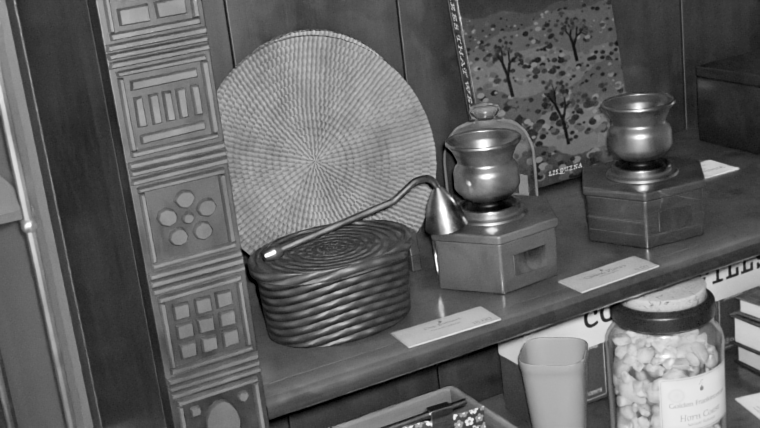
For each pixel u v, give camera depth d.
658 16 1.318
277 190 1.043
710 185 1.174
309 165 1.058
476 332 0.921
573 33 1.227
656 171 1.045
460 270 0.988
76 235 0.959
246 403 0.841
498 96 1.194
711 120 1.298
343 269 0.899
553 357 1.217
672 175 1.049
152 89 0.762
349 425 1.157
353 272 0.902
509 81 1.199
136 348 0.865
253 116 1.036
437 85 1.211
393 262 0.929
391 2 1.168
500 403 1.310
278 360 0.907
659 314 1.116
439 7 1.193
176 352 0.809
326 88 1.065
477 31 1.180
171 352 0.803
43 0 0.861
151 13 0.751
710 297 1.140
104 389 1.011
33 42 0.927
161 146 0.770
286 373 0.884
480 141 1.020
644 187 1.031
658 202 1.026
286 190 1.047
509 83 1.199
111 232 0.847
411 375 1.274
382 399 1.264
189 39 0.763
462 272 0.988
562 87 1.225
